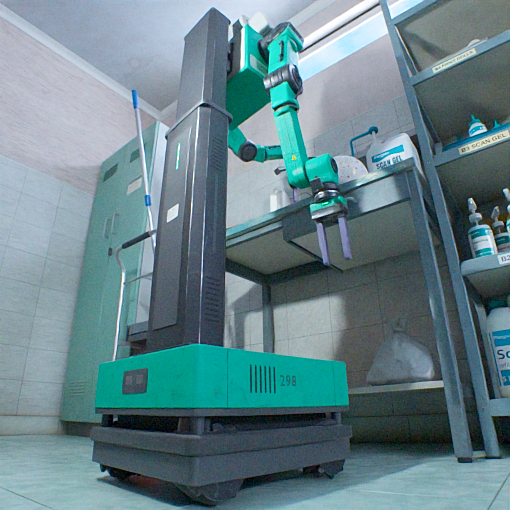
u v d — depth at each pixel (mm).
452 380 910
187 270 772
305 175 924
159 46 2830
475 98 1427
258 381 655
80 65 2913
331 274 1848
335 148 2073
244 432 607
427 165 1214
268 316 1932
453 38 1566
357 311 1701
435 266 1027
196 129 922
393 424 1441
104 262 2300
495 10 1438
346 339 1693
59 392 2181
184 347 606
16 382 2007
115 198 2476
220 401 585
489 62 1267
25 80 2509
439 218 1137
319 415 807
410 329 1525
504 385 958
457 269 1059
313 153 2166
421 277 1561
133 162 2470
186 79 1103
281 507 535
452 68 1296
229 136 1492
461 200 1443
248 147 1547
